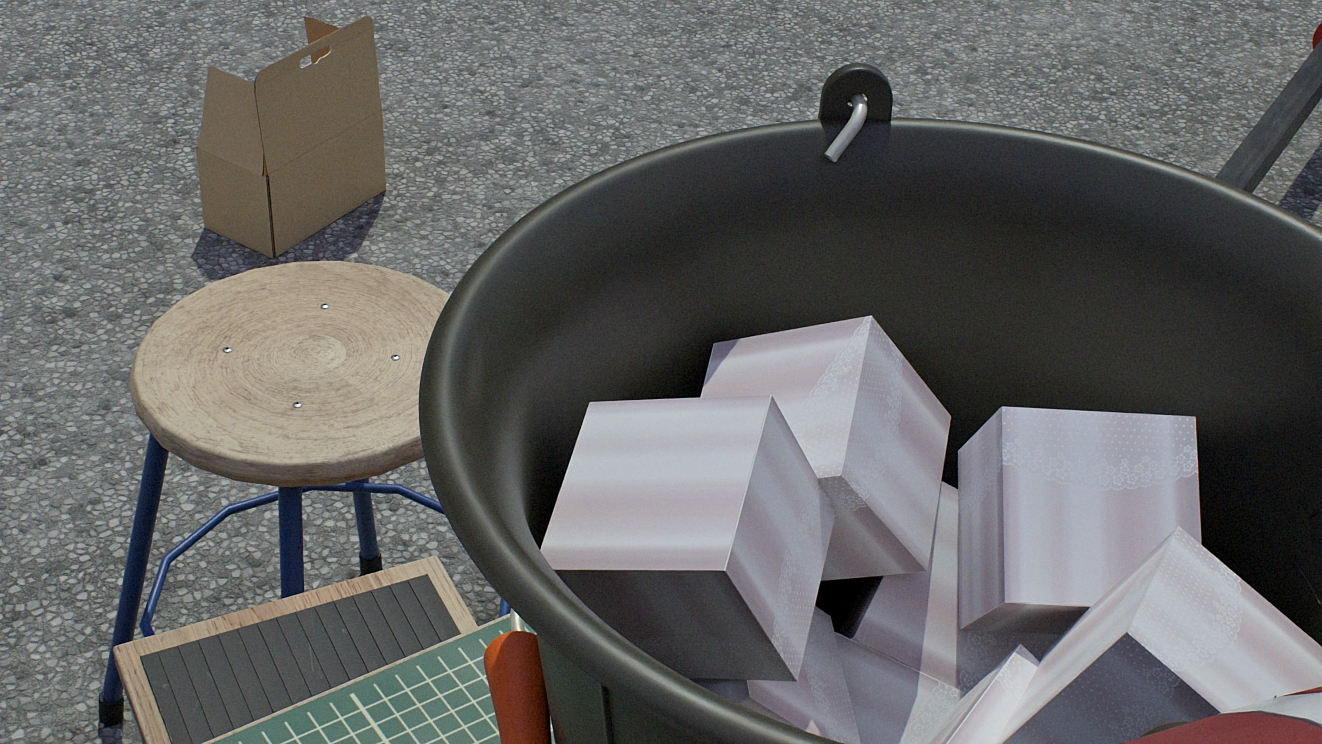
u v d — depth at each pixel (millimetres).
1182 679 504
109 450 2140
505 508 496
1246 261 626
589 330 615
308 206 2496
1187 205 640
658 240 634
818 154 659
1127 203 649
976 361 690
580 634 449
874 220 666
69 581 1962
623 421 586
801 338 640
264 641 1293
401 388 1514
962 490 649
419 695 757
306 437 1458
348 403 1495
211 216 2508
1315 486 608
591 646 447
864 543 627
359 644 1293
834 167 660
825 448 604
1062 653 564
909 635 644
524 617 459
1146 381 662
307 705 750
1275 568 628
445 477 496
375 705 751
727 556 535
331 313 1596
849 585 742
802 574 583
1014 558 585
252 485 2100
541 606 457
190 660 1274
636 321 637
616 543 554
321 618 1312
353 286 1631
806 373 629
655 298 640
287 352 1548
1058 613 598
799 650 578
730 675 583
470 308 560
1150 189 646
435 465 502
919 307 683
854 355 621
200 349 1546
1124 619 522
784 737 425
